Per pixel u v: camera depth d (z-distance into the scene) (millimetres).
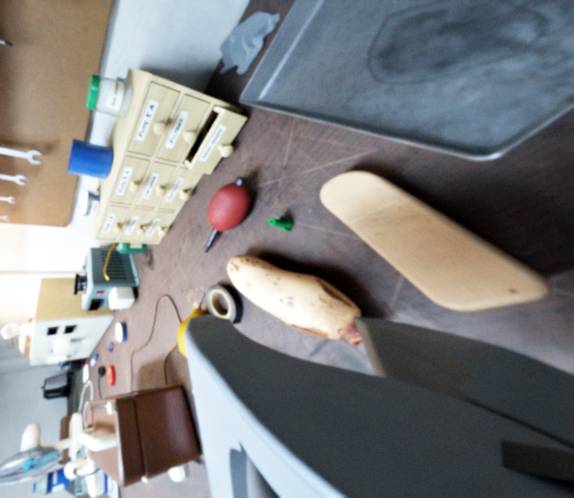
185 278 434
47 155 497
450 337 65
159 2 363
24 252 736
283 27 267
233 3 384
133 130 334
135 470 295
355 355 188
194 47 419
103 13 349
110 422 350
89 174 418
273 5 320
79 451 958
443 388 61
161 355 480
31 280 862
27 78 388
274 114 294
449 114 157
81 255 814
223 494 60
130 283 655
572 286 114
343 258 204
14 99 407
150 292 571
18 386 1635
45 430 1493
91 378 1033
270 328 260
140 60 416
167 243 521
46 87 404
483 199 141
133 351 616
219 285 326
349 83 216
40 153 455
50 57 374
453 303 127
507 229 132
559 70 123
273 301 209
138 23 377
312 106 246
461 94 153
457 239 129
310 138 246
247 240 308
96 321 816
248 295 240
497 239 135
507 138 135
